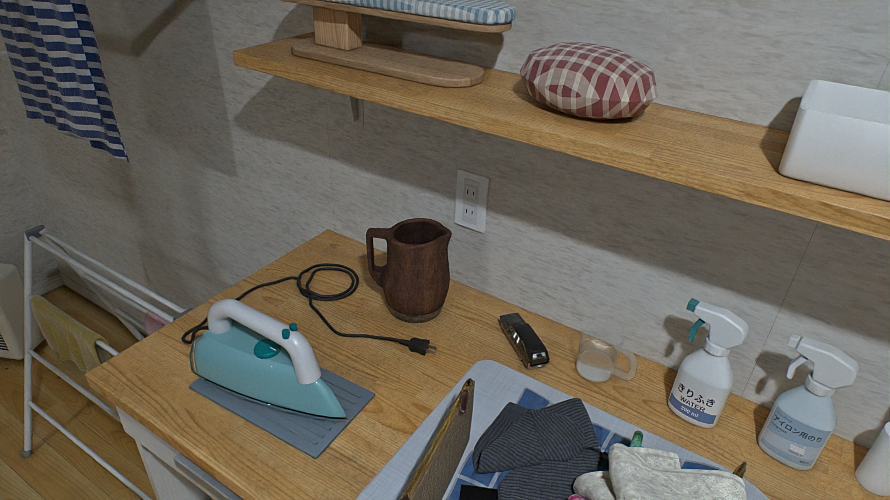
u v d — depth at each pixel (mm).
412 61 958
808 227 836
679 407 954
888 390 874
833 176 637
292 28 1204
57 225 2341
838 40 724
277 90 1308
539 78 790
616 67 750
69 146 1982
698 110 847
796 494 850
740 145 744
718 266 933
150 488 1759
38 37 1174
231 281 1786
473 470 822
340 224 1392
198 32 1368
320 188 1374
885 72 713
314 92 1249
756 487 857
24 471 1790
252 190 1524
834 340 885
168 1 1378
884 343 848
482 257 1194
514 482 803
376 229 1098
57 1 1074
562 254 1085
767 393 982
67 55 1149
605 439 877
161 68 1508
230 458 862
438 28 1020
